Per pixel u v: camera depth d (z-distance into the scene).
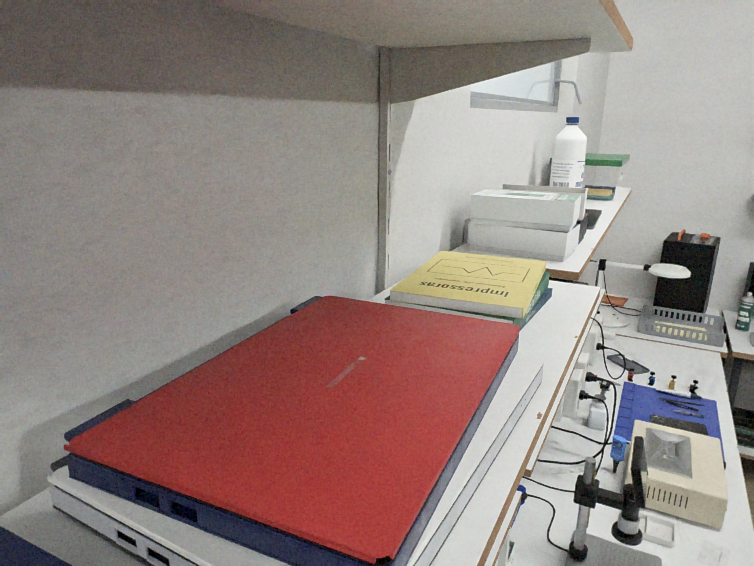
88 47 0.353
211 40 0.443
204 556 0.268
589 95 2.349
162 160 0.417
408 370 0.410
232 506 0.268
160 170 0.416
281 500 0.270
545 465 1.562
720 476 1.366
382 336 0.473
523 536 1.296
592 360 1.714
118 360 0.407
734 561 1.227
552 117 1.711
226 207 0.485
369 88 0.679
